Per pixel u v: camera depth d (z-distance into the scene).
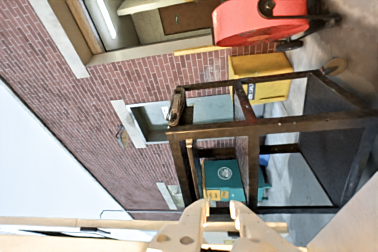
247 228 0.111
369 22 1.037
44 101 3.278
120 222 0.942
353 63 1.182
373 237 0.349
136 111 3.462
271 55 2.242
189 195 1.228
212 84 1.458
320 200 1.742
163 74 2.716
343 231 0.436
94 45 2.878
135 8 5.386
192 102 3.359
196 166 1.135
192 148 1.032
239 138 1.381
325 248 0.522
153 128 3.905
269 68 2.084
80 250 0.781
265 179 3.752
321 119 0.873
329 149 1.167
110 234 1.116
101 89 2.993
